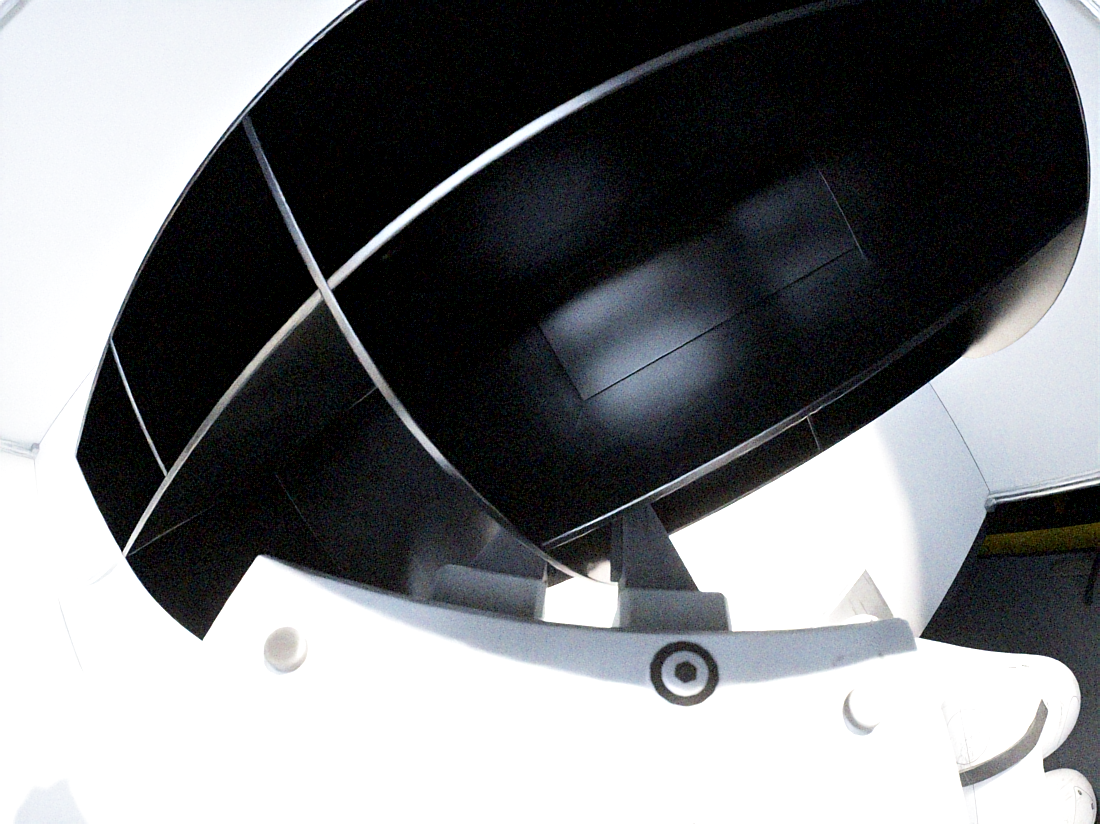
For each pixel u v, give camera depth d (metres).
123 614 0.363
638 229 0.143
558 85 0.084
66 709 0.232
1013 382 0.350
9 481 0.324
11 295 0.243
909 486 0.457
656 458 0.072
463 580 0.067
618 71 0.088
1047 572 0.430
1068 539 0.550
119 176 0.309
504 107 0.084
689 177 0.098
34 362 0.341
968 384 0.432
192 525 0.109
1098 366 0.205
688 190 0.115
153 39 0.202
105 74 0.184
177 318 0.074
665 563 0.074
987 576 0.609
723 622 0.060
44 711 0.187
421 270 0.062
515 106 0.086
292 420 0.098
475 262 0.075
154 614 0.372
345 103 0.055
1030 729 0.084
